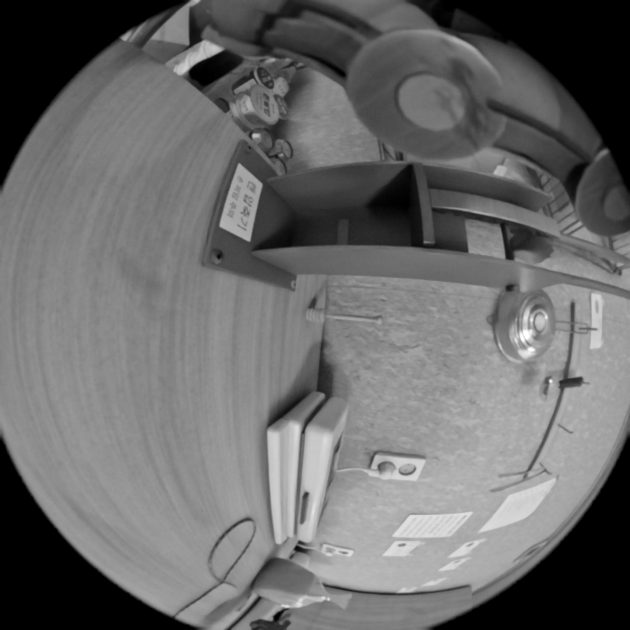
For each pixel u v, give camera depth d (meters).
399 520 0.279
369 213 0.183
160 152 0.061
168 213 0.082
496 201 0.078
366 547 0.291
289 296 0.235
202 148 0.087
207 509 0.096
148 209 0.069
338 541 0.328
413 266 0.137
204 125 0.079
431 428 0.296
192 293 0.110
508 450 0.206
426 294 0.319
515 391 0.227
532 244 0.085
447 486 0.254
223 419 0.137
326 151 0.406
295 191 0.170
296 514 0.214
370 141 0.362
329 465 0.210
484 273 0.112
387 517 0.294
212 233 0.112
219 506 0.111
